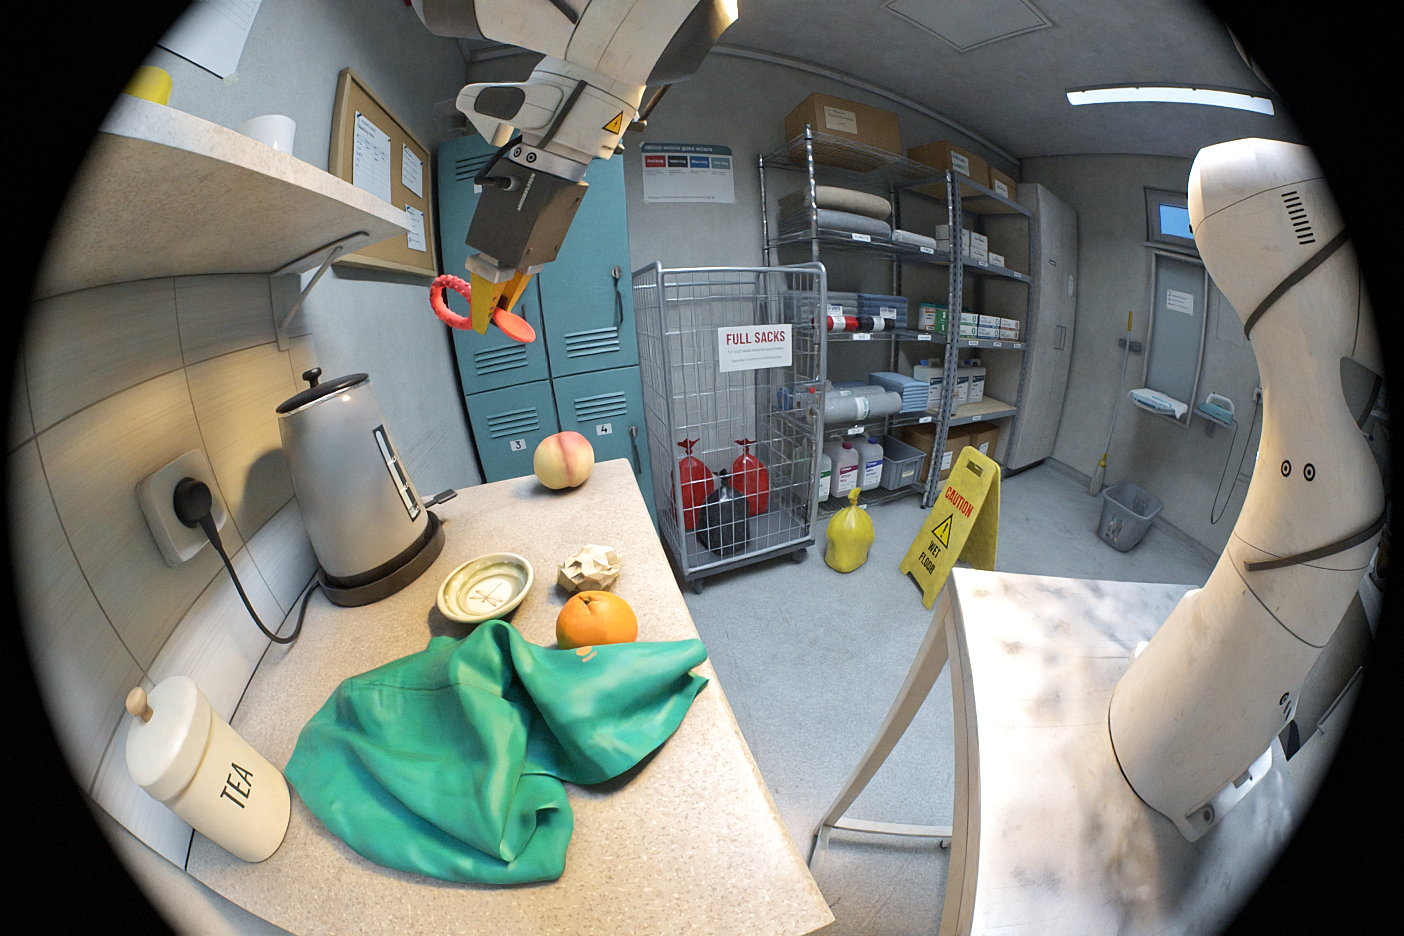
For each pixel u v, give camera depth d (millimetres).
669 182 1405
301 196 150
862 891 524
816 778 847
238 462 227
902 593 1475
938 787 732
